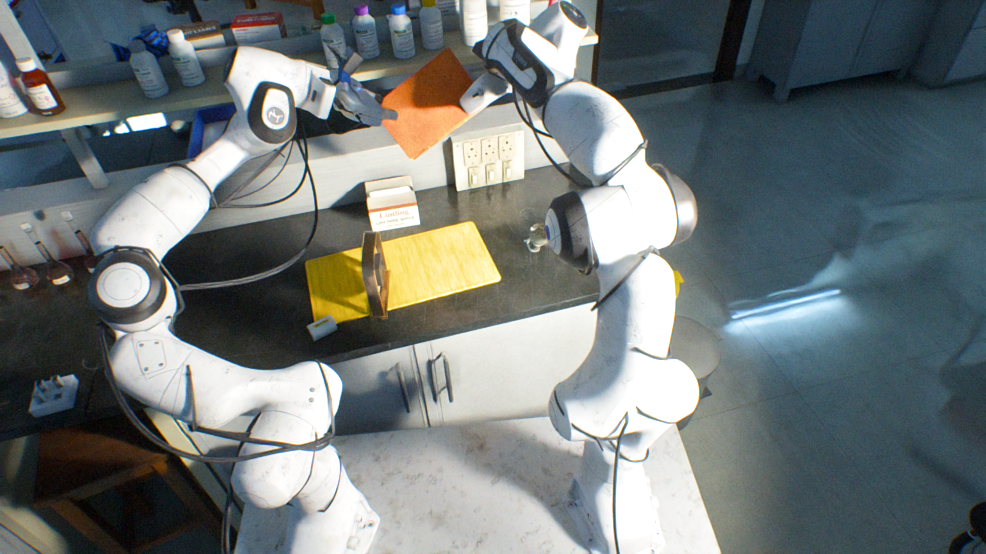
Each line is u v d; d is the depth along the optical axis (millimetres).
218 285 1048
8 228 1499
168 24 5072
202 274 1530
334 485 1087
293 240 1612
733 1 3701
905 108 3614
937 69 3691
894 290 2557
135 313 893
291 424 961
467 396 1617
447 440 1360
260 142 1109
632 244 842
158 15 5233
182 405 928
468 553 1179
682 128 3555
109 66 1370
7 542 1507
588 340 1595
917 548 1803
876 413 2136
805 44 3447
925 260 2679
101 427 1543
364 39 1391
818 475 1980
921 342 2353
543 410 1764
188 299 1467
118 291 879
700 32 4517
